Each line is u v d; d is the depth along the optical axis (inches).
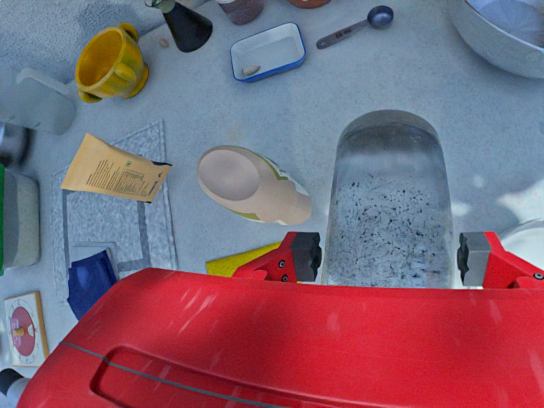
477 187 13.16
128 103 21.10
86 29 20.10
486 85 13.43
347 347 2.50
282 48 17.22
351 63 15.94
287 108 16.82
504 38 9.48
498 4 13.40
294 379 2.30
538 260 11.49
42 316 21.90
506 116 12.97
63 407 2.18
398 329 2.55
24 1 15.88
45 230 22.91
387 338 2.49
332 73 16.23
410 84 14.77
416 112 14.53
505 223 12.52
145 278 4.08
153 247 18.38
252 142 17.23
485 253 3.79
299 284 3.51
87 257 19.94
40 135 25.07
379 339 2.50
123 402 2.33
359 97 15.59
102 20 19.76
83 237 20.78
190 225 17.87
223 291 3.57
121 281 4.10
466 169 13.43
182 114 19.15
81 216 21.12
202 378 2.53
